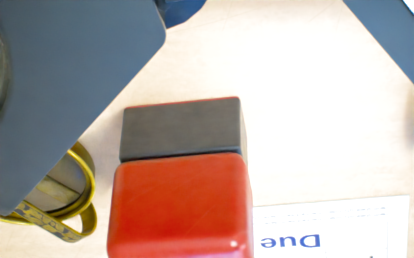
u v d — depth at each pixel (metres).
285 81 0.353
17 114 0.203
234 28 0.331
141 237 0.314
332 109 0.365
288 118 0.370
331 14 0.325
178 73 0.350
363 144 0.383
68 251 0.453
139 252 0.313
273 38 0.335
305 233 0.435
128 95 0.361
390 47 0.185
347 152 0.387
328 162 0.393
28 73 0.192
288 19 0.327
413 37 0.182
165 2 0.190
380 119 0.370
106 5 0.177
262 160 0.392
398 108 0.364
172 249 0.312
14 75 0.193
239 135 0.344
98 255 0.455
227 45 0.338
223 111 0.353
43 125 0.206
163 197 0.325
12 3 0.177
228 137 0.343
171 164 0.336
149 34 0.183
